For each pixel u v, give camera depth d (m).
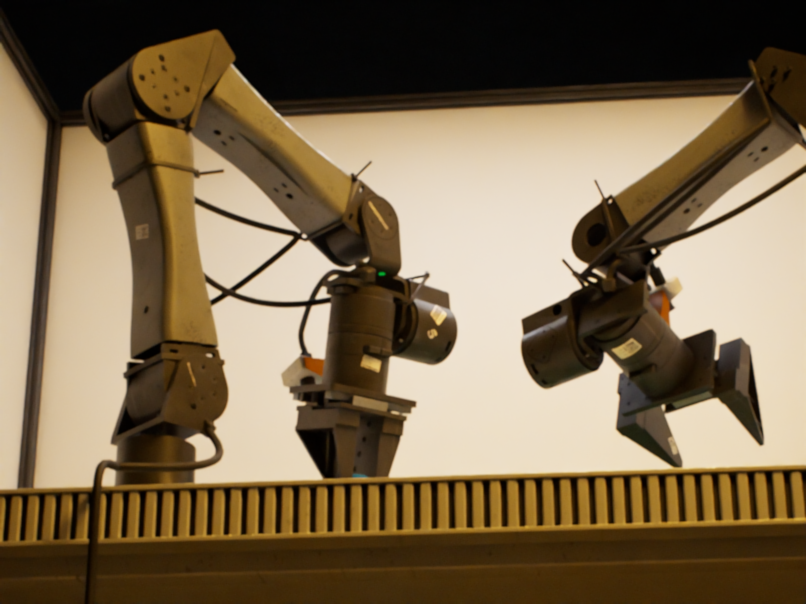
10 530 1.090
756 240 2.328
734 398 1.431
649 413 1.512
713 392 1.430
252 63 12.907
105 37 12.532
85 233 2.421
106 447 2.300
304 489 1.083
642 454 2.232
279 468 2.268
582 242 1.443
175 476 1.189
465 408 2.276
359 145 2.434
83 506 1.092
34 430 2.297
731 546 1.087
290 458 2.272
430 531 1.065
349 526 1.075
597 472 1.070
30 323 2.354
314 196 1.388
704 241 2.334
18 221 2.314
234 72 1.343
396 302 1.440
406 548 1.105
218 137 1.358
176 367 1.213
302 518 1.076
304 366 1.463
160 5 12.125
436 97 2.432
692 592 1.310
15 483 2.263
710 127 1.380
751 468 1.062
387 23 12.379
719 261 2.321
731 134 1.363
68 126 2.482
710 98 2.413
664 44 12.691
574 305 1.443
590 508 1.066
